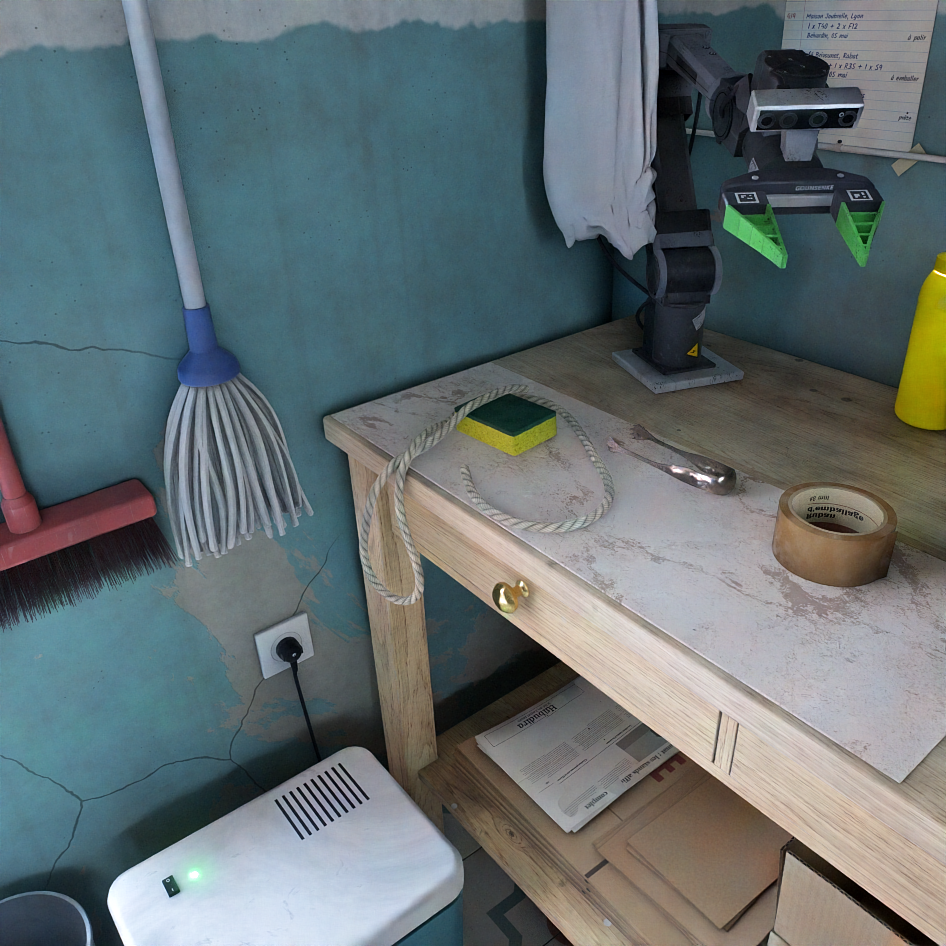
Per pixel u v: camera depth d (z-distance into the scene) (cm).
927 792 51.3
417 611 115.8
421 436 91.9
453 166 111.5
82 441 94.1
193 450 97.1
